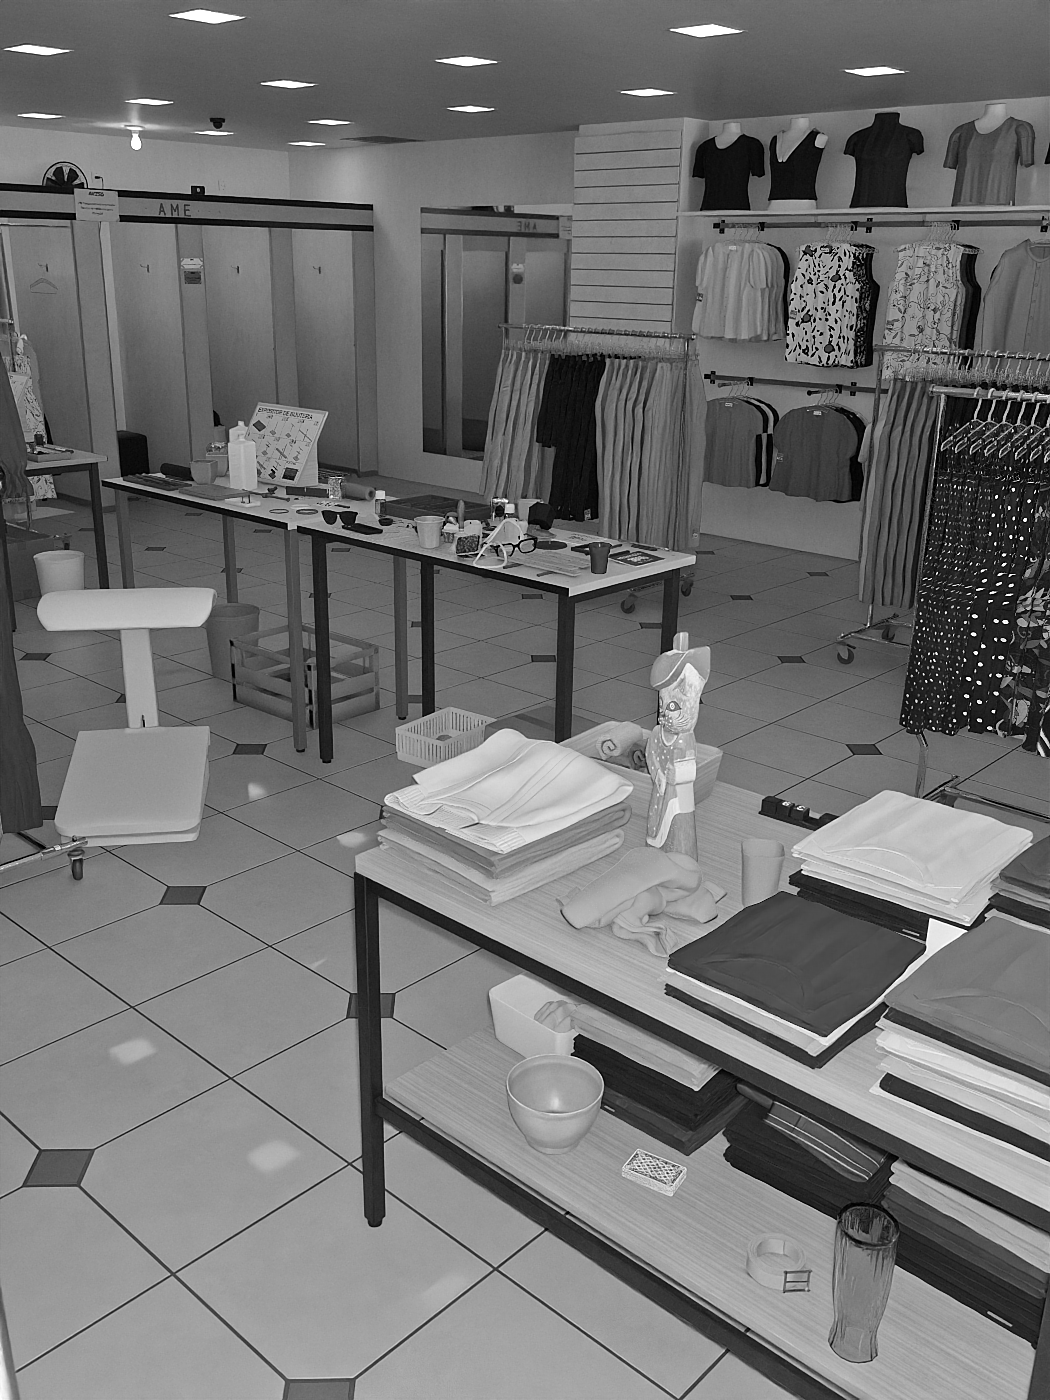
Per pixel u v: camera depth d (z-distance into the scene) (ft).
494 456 22.307
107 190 27.342
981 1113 4.720
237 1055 9.321
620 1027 6.969
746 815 7.516
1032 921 5.681
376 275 33.091
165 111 25.427
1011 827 6.680
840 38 16.172
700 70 18.991
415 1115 8.698
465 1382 6.629
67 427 29.601
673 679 6.433
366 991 7.133
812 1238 6.288
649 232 25.934
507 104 23.415
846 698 17.301
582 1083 7.086
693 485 21.606
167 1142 8.392
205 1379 6.621
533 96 22.241
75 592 13.130
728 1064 5.433
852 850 6.390
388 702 16.846
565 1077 7.135
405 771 14.571
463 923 6.420
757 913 5.904
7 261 29.537
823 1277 6.046
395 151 31.624
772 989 5.280
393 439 34.075
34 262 28.929
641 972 5.827
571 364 21.203
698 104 22.963
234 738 15.491
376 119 26.235
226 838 12.812
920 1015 4.772
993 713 11.450
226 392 33.728
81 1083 8.977
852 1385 5.475
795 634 20.287
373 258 32.993
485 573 12.065
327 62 18.813
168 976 10.332
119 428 32.578
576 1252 7.514
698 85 20.562
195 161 32.427
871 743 15.670
